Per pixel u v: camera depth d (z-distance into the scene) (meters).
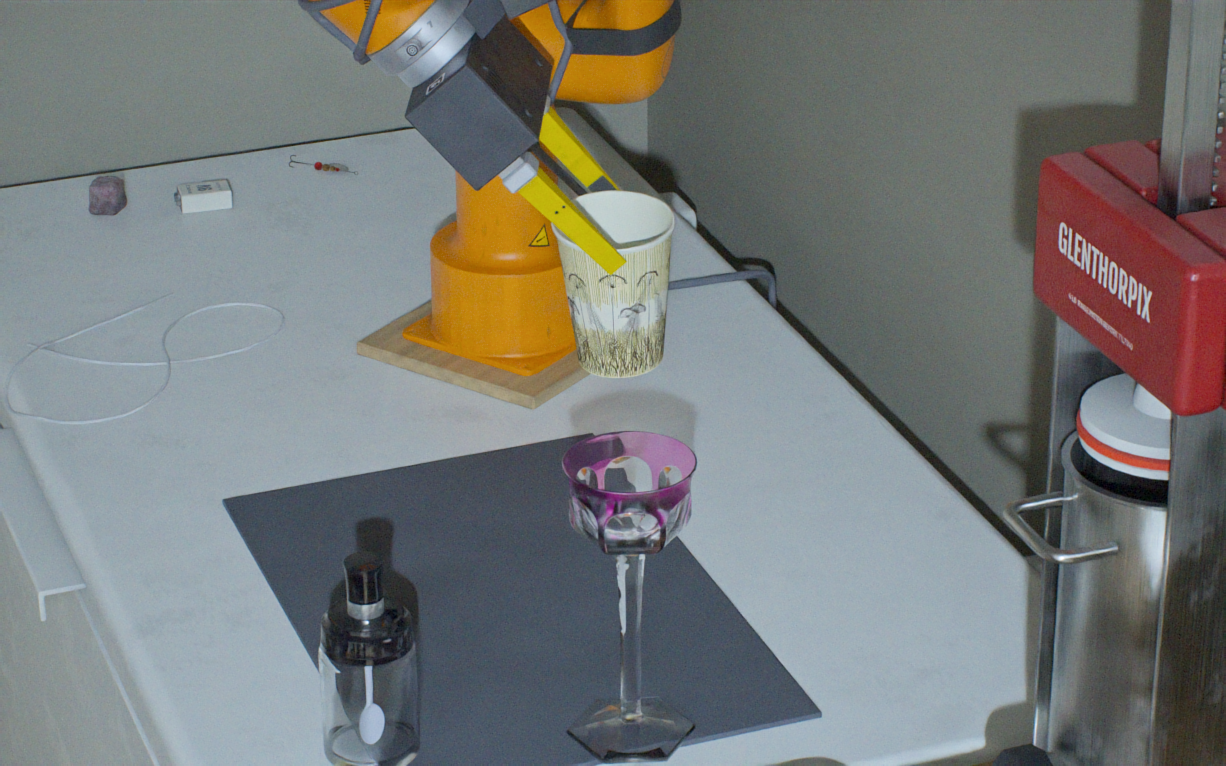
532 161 2.169
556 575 2.253
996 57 2.437
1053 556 1.713
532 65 2.238
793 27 2.798
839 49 2.713
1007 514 1.751
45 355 2.584
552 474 2.387
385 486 2.372
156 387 2.531
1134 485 1.813
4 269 2.734
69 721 2.522
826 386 2.522
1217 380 1.634
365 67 3.055
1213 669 1.735
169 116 3.005
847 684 2.129
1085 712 1.779
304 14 3.011
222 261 2.745
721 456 2.419
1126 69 2.250
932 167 2.577
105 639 2.250
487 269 2.515
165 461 2.420
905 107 2.607
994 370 2.530
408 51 2.153
